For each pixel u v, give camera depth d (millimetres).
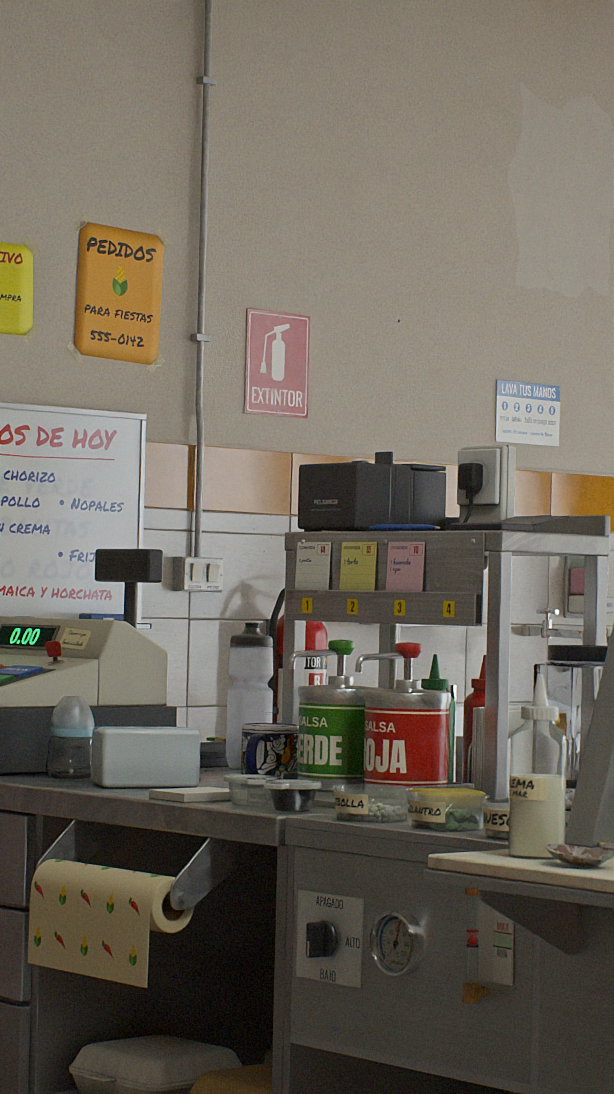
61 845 3529
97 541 5652
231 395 5937
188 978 3817
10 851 3660
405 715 3422
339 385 6167
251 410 5973
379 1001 3075
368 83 6234
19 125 5533
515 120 6585
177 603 5816
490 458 3778
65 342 5615
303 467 3842
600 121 6807
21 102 5537
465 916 2971
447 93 6418
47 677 3862
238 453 5941
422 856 3022
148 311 5770
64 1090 3662
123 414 5697
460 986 2973
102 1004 3708
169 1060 3524
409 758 3421
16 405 5501
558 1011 2856
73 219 5631
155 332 5783
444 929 2996
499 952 2924
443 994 2994
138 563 4002
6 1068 3650
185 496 5833
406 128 6321
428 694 3428
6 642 4127
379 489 3783
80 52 5645
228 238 5932
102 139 5685
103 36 5688
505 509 3775
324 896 3153
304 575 3802
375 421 6248
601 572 3653
